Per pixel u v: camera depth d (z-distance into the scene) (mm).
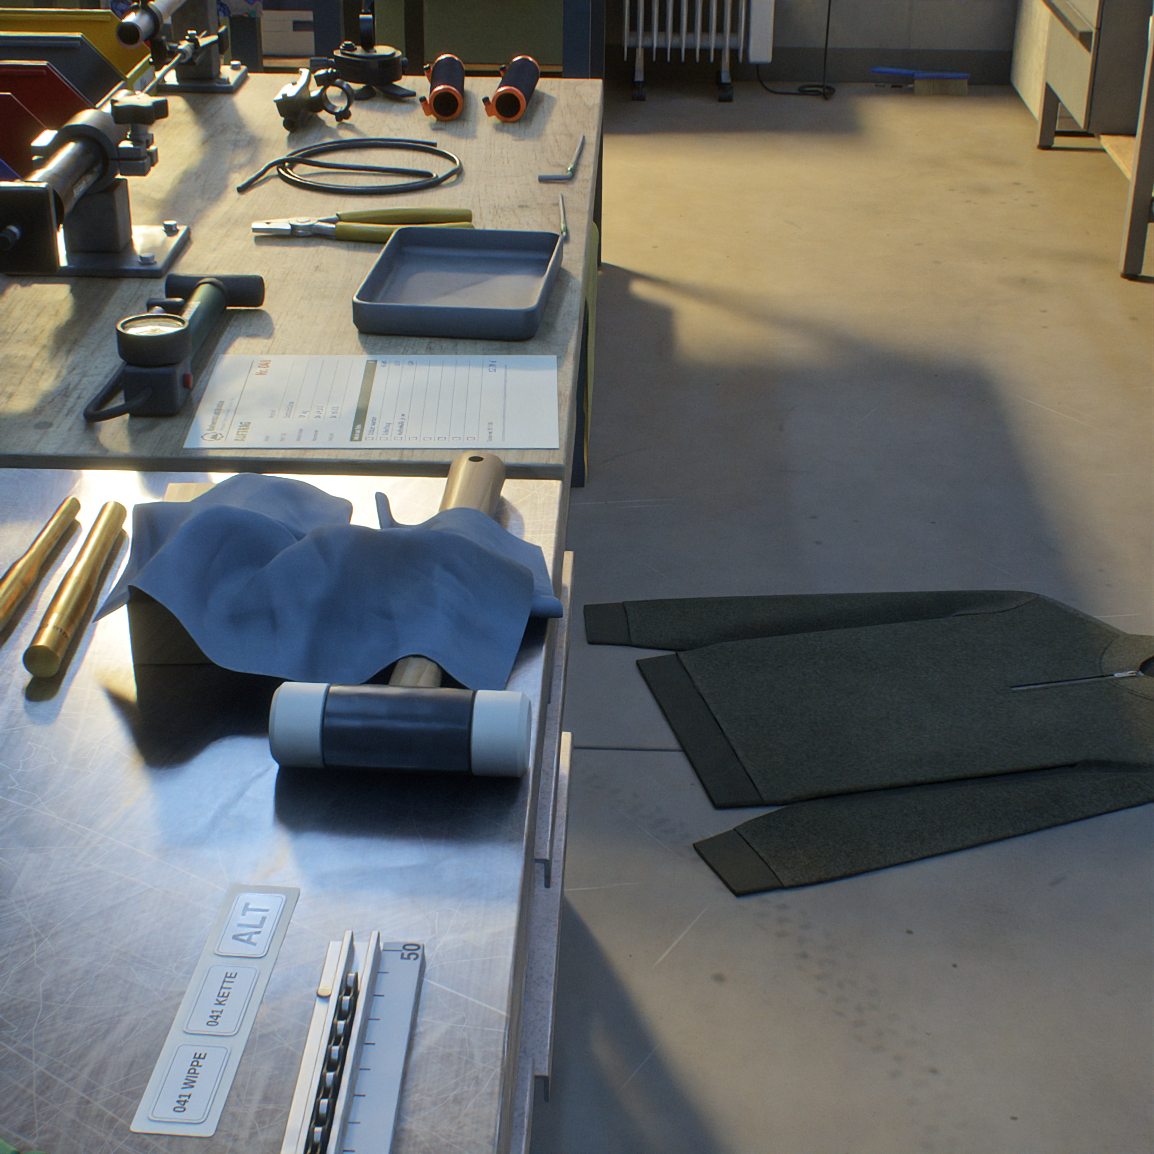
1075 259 4397
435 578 918
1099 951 2203
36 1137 640
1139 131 4148
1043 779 2491
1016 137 5328
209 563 905
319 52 2997
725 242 4486
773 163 5078
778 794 2464
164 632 906
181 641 908
